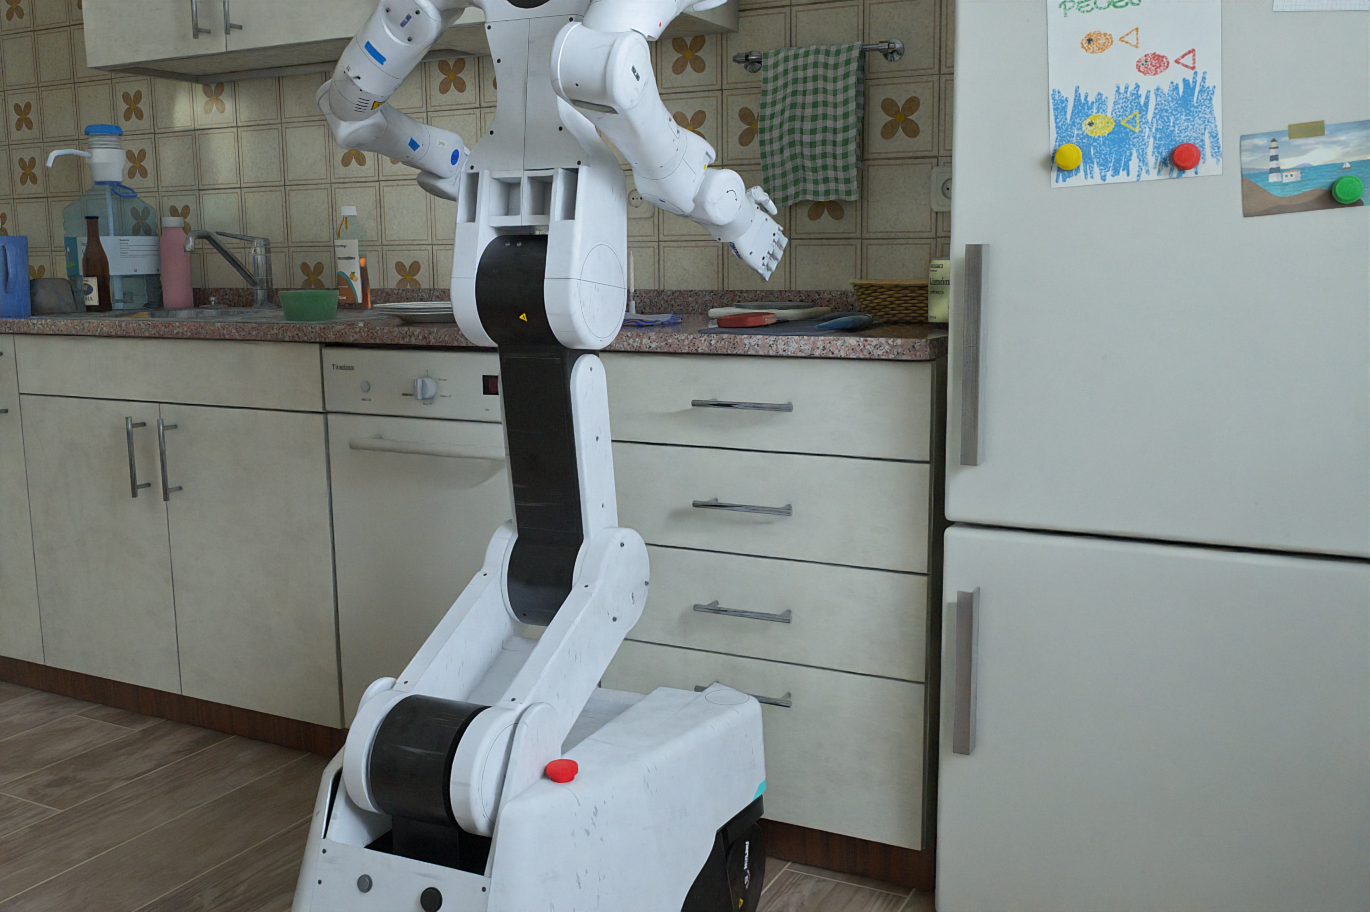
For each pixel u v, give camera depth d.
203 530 2.594
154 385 2.598
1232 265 1.583
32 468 2.818
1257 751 1.654
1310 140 1.521
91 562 2.772
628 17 1.442
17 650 2.941
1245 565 1.627
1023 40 1.658
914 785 1.955
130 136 3.342
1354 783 1.605
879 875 2.082
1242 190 1.565
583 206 1.652
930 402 1.855
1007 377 1.732
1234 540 1.630
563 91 1.463
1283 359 1.572
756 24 2.503
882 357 1.857
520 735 1.541
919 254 2.422
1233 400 1.605
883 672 1.951
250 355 2.462
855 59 2.357
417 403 2.288
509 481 1.824
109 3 2.834
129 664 2.763
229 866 2.156
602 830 1.571
